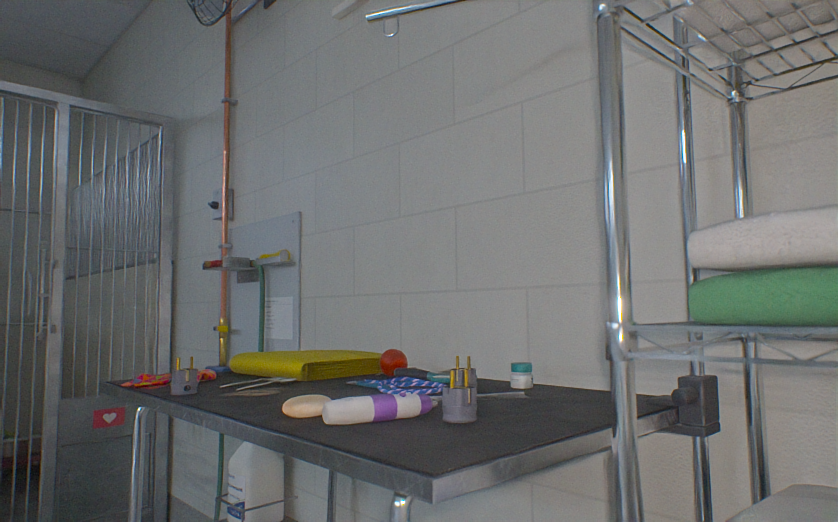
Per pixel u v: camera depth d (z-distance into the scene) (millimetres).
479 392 1031
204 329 2408
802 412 846
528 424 736
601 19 618
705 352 949
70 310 3682
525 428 711
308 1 1924
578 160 1142
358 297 1644
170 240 2644
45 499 2252
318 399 811
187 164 2632
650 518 1002
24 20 3312
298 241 1872
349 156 1709
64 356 3738
